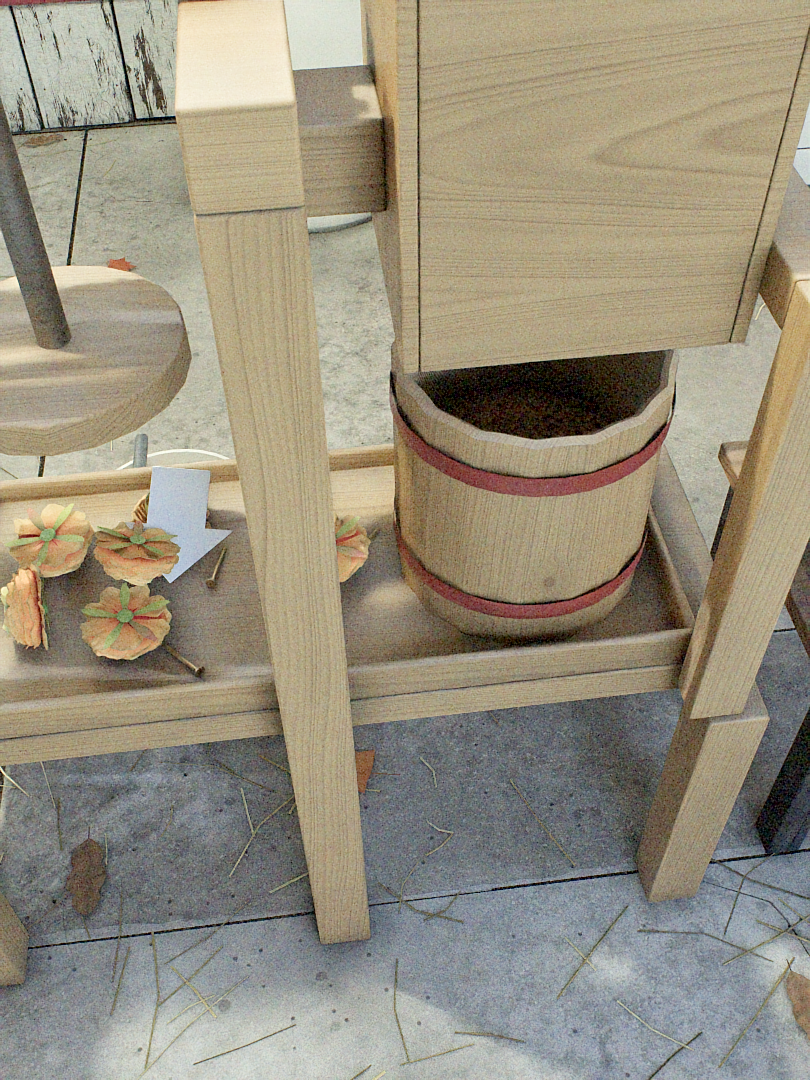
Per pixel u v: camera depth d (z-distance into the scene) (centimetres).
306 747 114.6
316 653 102.8
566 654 120.7
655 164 81.9
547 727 175.6
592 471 105.1
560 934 153.1
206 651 124.3
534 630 122.8
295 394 79.6
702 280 90.3
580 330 92.5
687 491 209.7
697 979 148.8
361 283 255.8
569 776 169.5
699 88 77.9
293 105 63.8
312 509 88.6
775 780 154.2
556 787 168.3
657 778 169.1
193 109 63.3
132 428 99.6
